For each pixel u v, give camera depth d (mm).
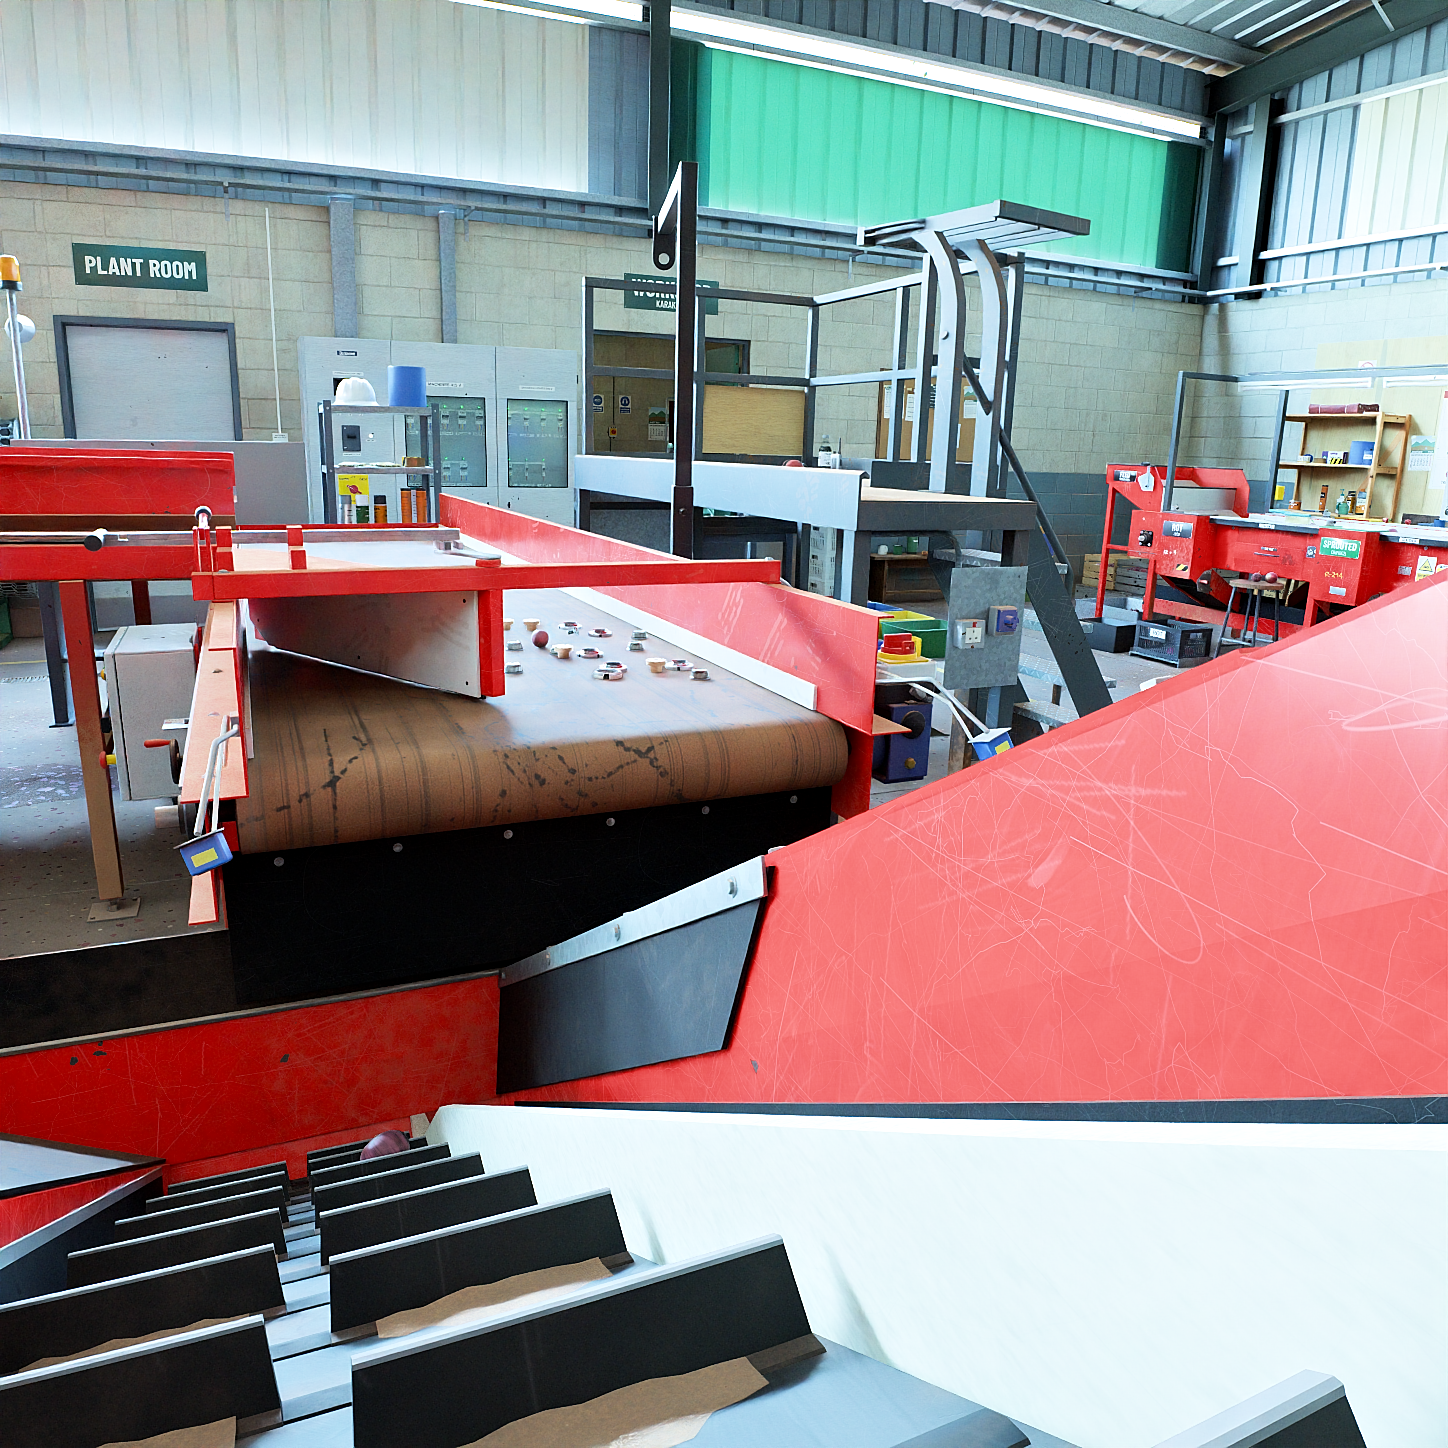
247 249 6980
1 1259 653
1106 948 455
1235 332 10135
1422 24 8115
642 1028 1044
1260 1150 210
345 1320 528
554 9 7398
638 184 8038
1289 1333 206
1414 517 8646
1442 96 8225
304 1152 1676
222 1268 616
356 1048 1706
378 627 2023
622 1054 1106
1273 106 9577
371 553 4310
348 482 7212
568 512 7895
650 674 2159
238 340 7093
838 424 9099
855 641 1745
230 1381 407
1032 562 3335
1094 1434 262
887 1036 626
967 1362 312
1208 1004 405
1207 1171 223
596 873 1801
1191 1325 230
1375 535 5807
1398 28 8206
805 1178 404
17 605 6929
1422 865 324
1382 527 6830
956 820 565
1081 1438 266
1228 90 9804
